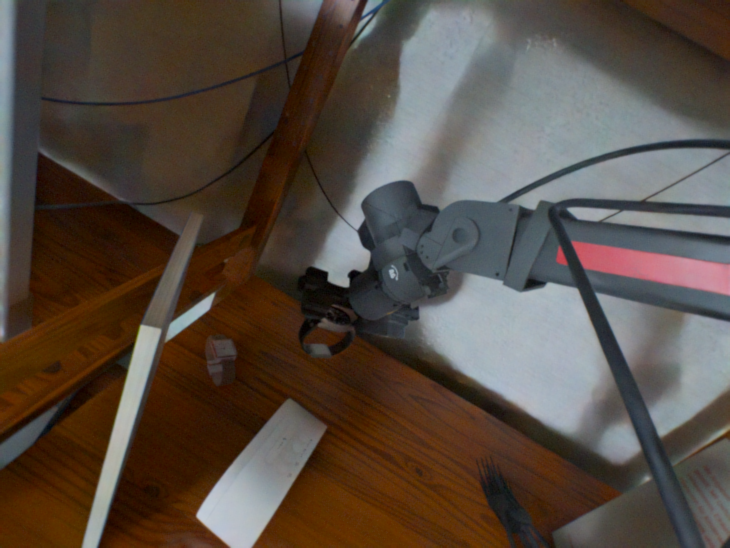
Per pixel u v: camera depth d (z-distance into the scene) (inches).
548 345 27.00
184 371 17.21
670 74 19.60
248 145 26.88
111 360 16.66
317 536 14.09
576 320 25.80
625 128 20.96
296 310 25.10
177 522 12.39
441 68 22.07
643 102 20.32
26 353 10.74
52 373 14.76
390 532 15.55
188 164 28.67
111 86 27.79
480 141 23.04
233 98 25.85
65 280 18.70
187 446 14.54
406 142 24.13
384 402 21.80
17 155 9.80
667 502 4.58
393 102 23.42
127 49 26.40
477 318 27.57
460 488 19.22
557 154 22.27
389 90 23.22
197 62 25.52
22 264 11.77
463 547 16.57
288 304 25.22
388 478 17.67
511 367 28.41
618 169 21.79
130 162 29.89
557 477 23.65
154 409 15.11
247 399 17.57
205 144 27.68
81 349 16.14
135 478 12.85
